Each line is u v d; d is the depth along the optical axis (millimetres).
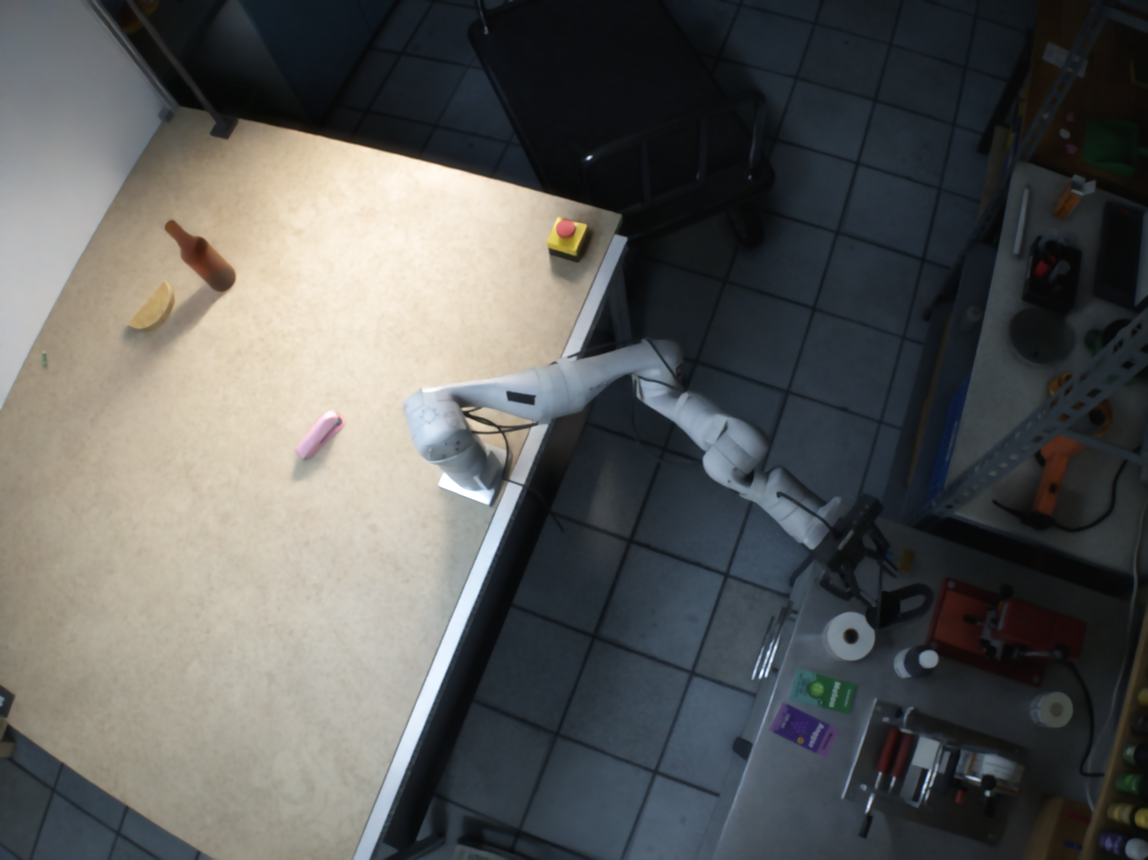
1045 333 1705
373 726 1596
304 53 2787
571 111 2695
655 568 2530
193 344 1887
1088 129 1913
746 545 2522
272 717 1619
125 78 1924
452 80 3149
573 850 2313
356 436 1776
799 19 3083
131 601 1719
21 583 1759
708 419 1365
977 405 1701
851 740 1546
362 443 1770
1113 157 1881
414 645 1635
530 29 2821
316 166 1998
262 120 2903
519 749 2414
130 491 1796
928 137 2873
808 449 2588
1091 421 1447
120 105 1946
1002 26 3000
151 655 1680
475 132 3060
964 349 2143
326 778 1574
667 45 2742
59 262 1945
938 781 1495
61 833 2448
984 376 1717
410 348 1823
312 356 1843
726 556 2519
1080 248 1780
